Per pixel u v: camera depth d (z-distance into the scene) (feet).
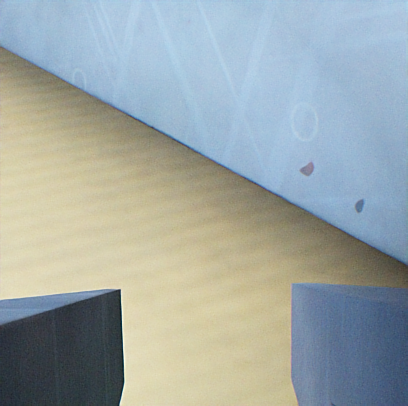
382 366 0.251
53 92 1.011
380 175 0.740
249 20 0.816
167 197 0.810
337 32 0.745
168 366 0.603
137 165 0.863
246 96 0.837
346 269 0.720
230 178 0.849
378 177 0.742
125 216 0.776
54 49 1.057
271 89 0.812
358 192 0.760
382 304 0.248
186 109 0.903
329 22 0.749
